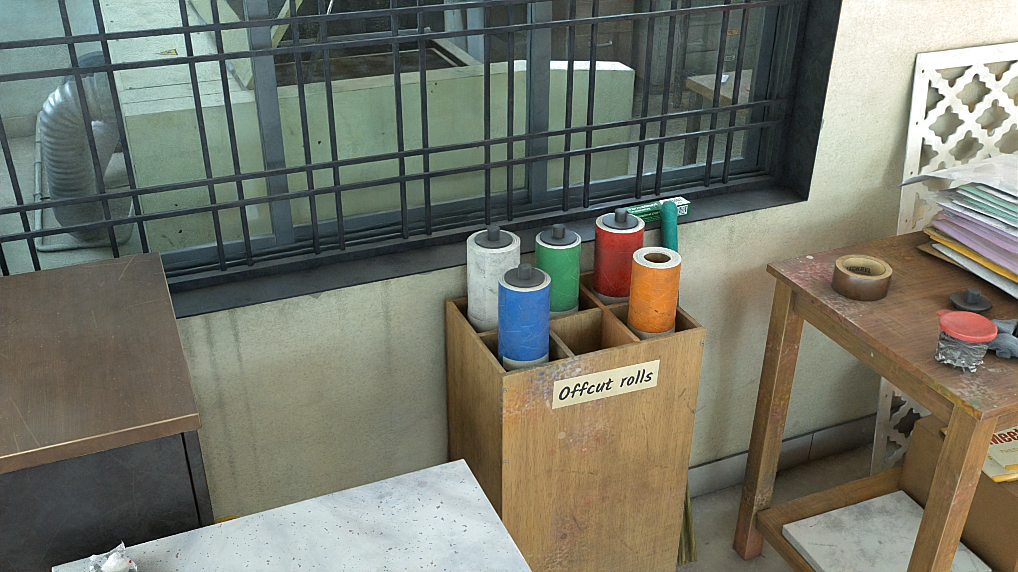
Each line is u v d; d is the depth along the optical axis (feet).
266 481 6.365
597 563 6.523
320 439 6.384
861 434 8.725
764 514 7.255
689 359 5.975
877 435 8.094
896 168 7.386
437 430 6.751
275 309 5.810
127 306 4.724
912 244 6.672
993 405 5.001
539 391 5.598
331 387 6.230
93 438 3.820
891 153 7.290
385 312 6.133
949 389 5.132
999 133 7.464
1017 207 6.013
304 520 4.160
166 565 3.922
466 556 3.979
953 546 5.580
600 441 5.992
